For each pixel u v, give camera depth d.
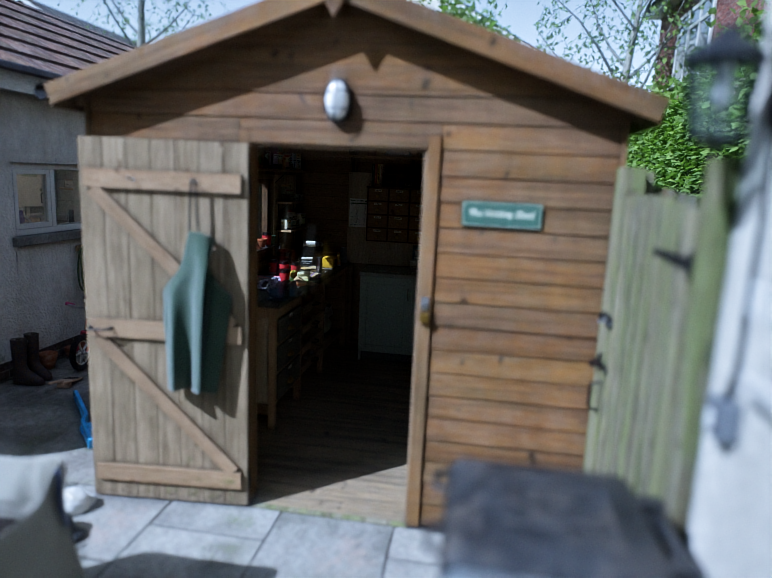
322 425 4.210
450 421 2.925
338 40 2.687
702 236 1.507
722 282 1.467
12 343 4.645
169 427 3.091
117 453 3.139
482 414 2.889
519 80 2.596
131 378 3.034
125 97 2.893
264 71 2.764
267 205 5.361
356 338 6.252
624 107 2.425
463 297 2.801
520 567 1.181
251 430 3.109
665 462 1.659
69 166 5.407
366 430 4.160
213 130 2.852
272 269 5.055
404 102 2.690
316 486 3.385
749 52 1.166
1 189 4.613
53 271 5.245
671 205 1.782
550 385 2.814
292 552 2.794
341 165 5.954
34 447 3.706
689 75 1.262
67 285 5.438
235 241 2.885
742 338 1.334
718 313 1.481
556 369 2.794
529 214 2.674
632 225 2.209
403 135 2.701
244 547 2.815
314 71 2.728
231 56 2.776
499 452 2.912
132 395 3.072
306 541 2.882
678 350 1.621
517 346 2.803
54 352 5.181
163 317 2.983
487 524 1.295
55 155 5.165
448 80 2.643
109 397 3.084
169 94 2.856
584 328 2.738
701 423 1.536
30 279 4.982
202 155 2.821
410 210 5.588
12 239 4.758
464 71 2.625
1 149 4.585
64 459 3.574
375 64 2.680
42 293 5.131
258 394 4.123
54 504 2.095
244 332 2.967
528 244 2.713
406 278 5.491
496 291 2.774
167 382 3.045
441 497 3.001
